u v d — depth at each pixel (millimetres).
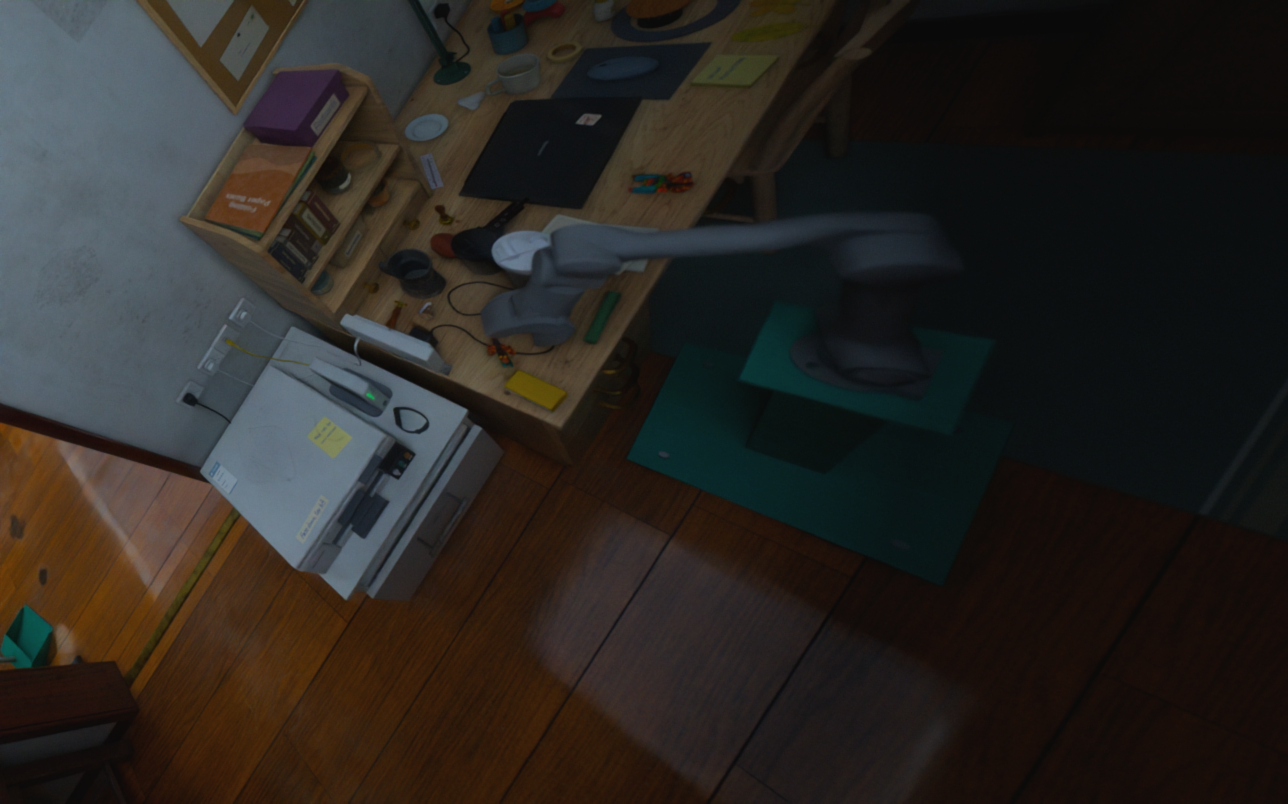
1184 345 824
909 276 493
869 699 879
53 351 1083
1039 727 776
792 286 1153
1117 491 811
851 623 922
